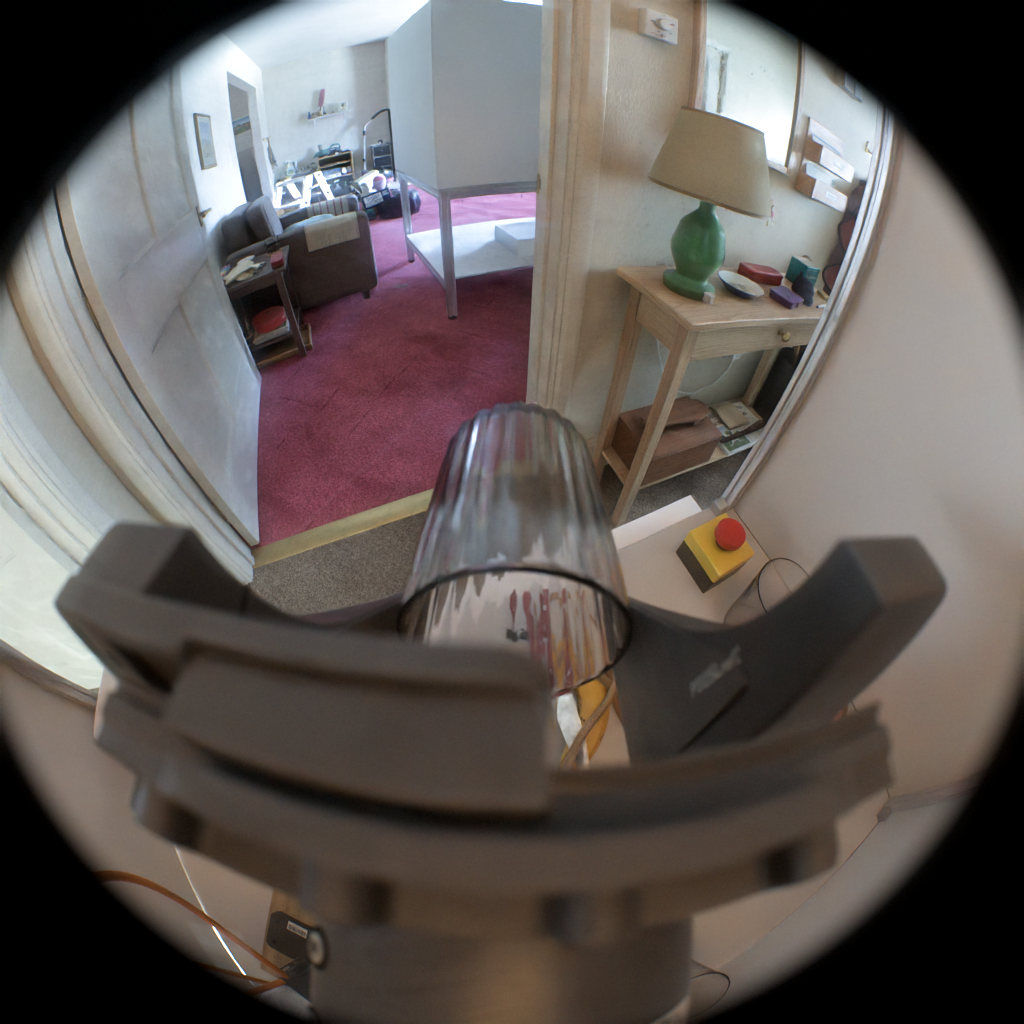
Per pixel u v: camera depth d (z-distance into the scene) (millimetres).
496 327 2059
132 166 430
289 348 2003
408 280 2435
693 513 554
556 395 1135
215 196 1510
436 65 915
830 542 391
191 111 826
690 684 72
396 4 1242
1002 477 140
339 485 1469
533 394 1191
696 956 200
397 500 1430
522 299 2249
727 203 509
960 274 118
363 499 1434
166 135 550
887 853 167
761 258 952
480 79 1032
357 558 1302
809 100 427
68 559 528
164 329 819
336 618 84
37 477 378
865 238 196
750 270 847
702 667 68
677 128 473
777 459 445
